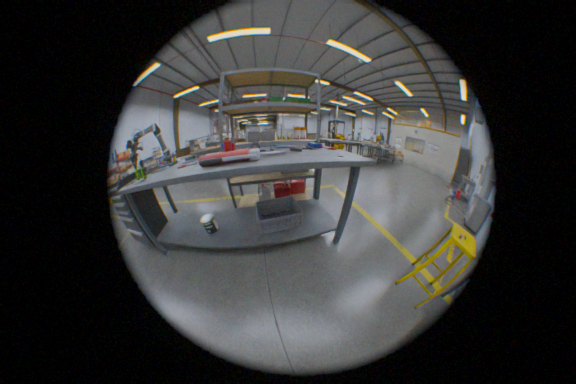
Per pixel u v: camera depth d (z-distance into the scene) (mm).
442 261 389
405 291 380
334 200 1814
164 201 1300
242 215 1084
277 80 1053
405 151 5817
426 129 3777
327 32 2221
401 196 1862
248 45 2867
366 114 16501
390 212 1432
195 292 346
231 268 695
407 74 3289
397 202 1670
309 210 1226
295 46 3612
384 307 339
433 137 3441
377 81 6149
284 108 1211
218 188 2068
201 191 1891
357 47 2921
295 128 1442
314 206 1295
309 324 344
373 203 1696
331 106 17397
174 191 1744
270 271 747
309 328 314
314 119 25983
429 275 369
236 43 2370
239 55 3576
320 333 271
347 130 22772
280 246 1008
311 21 1534
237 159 478
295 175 1377
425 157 4330
